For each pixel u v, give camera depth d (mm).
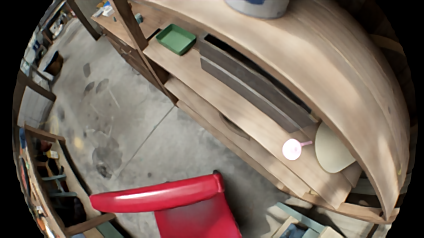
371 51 224
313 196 752
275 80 587
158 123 1423
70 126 1414
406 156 167
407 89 165
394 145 177
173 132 1408
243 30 213
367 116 189
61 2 1134
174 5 226
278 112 483
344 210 443
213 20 217
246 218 1265
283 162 539
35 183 475
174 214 865
